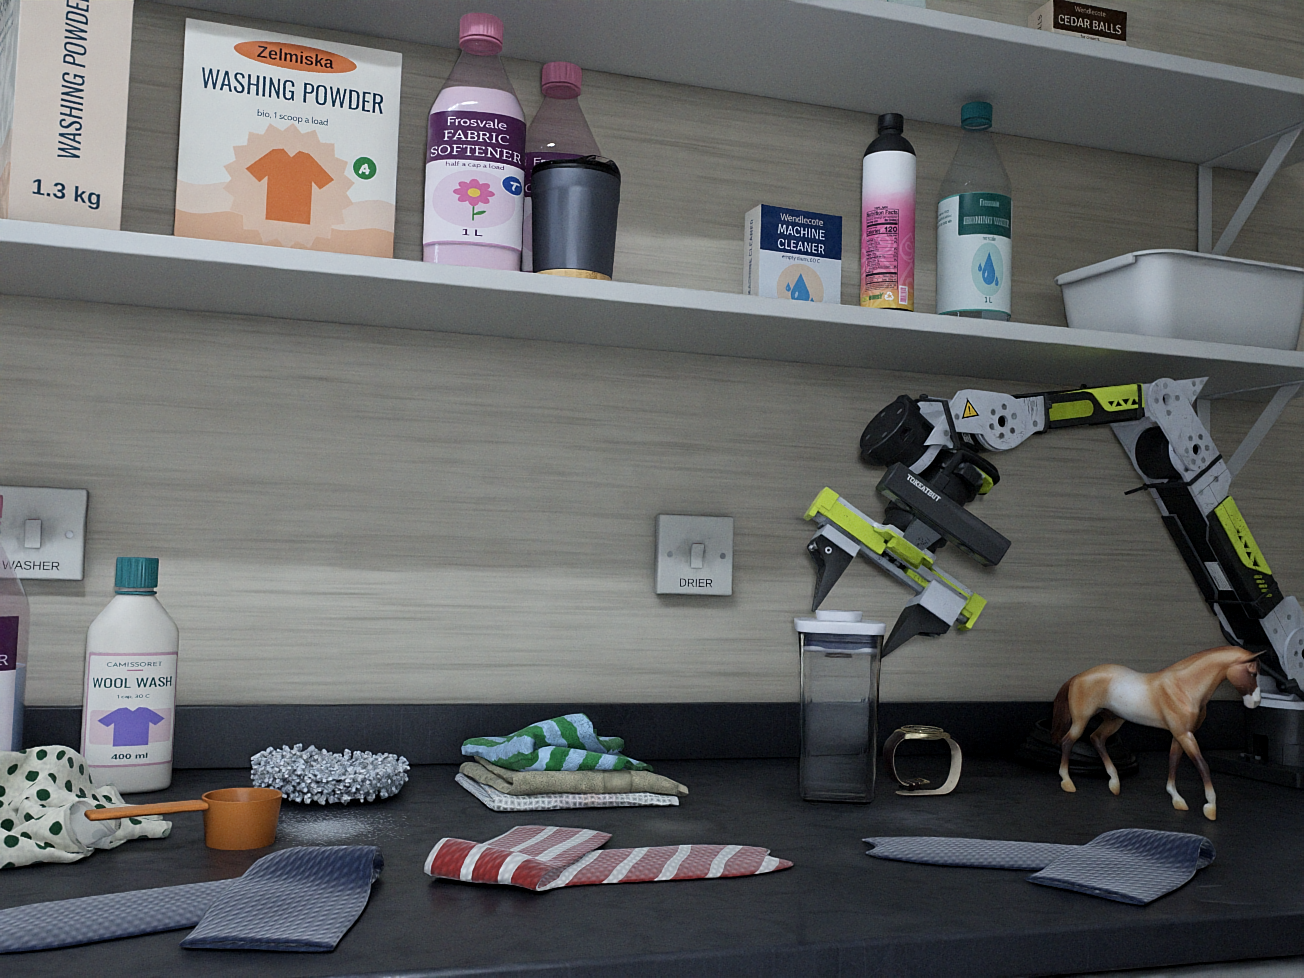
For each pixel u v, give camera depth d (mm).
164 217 1185
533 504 1282
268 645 1197
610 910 741
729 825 990
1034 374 1409
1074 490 1484
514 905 745
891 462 1144
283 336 1214
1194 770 1345
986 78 1308
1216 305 1318
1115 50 1251
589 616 1295
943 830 997
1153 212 1537
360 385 1234
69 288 1100
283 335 1214
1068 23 1374
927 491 1074
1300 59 1619
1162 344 1253
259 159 1091
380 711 1211
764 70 1305
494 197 1089
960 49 1237
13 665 1013
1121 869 859
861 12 1165
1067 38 1234
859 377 1403
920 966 710
